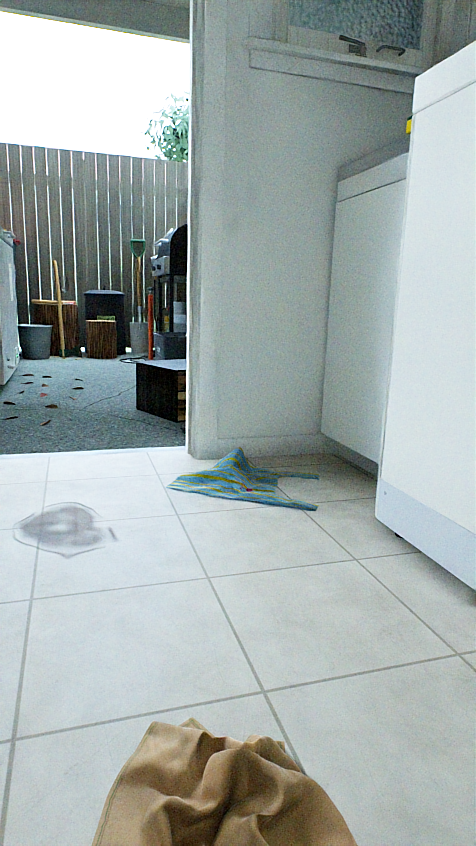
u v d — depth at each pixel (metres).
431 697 0.704
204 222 1.551
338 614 0.885
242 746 0.568
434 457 1.009
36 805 0.538
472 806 0.552
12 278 3.259
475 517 0.910
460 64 0.906
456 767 0.598
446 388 0.969
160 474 1.558
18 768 0.579
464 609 0.912
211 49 1.454
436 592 0.963
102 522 1.215
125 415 2.317
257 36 1.480
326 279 1.710
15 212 4.534
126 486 1.450
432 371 1.005
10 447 1.782
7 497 1.345
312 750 0.615
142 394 2.390
